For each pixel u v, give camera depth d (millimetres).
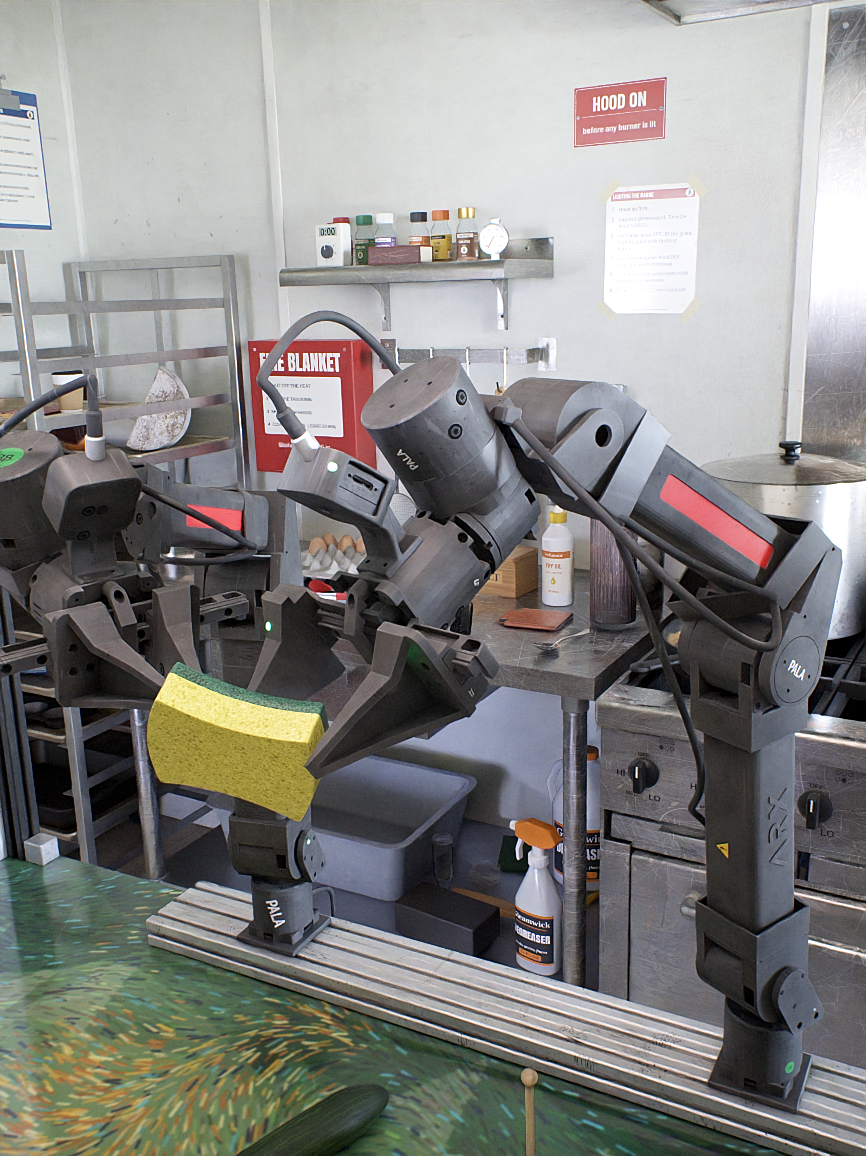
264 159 2618
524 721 2635
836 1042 1619
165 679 605
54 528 642
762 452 2210
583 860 1912
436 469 585
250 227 2683
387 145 2453
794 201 2072
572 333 2345
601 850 1745
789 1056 881
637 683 1758
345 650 1997
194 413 2910
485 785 2736
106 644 618
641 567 2079
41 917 1236
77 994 1098
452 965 1073
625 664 1891
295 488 554
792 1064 885
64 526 636
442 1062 985
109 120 2816
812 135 2027
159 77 2709
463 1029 1005
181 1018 1056
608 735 1690
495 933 2179
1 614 1298
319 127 2526
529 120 2282
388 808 2693
